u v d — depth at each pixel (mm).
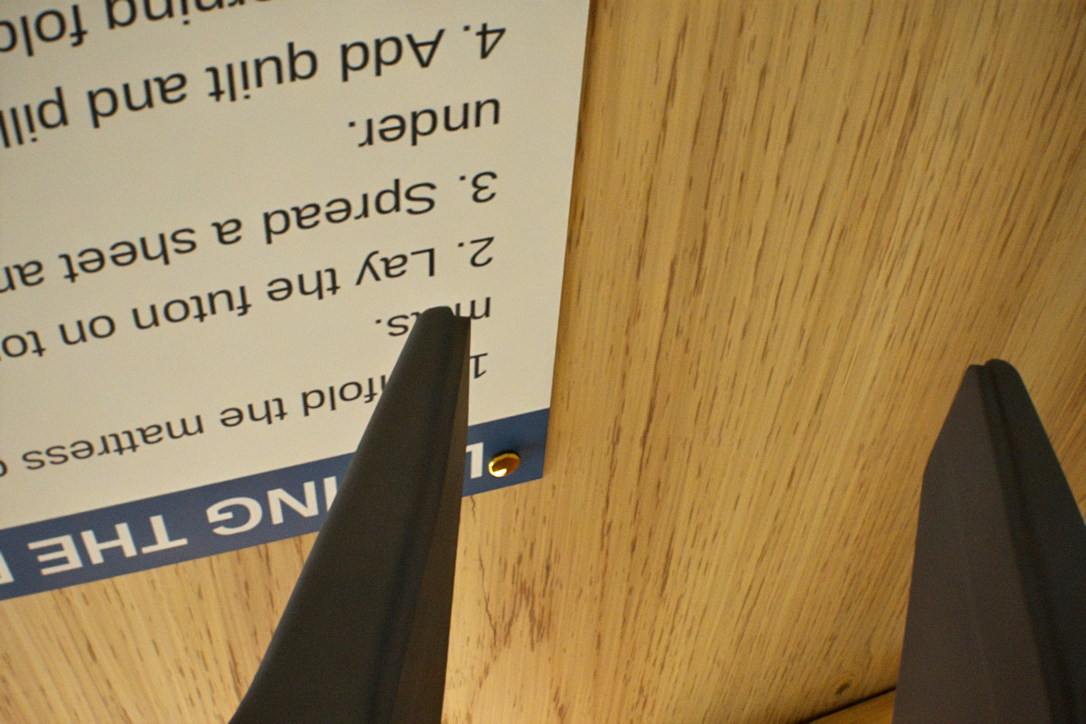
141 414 274
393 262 268
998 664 64
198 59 216
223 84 222
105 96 214
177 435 283
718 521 397
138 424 276
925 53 279
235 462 296
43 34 200
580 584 395
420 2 224
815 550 437
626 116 263
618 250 291
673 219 290
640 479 364
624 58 251
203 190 237
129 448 280
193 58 215
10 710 342
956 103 295
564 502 359
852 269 328
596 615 414
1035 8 280
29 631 318
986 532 68
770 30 258
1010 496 66
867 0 261
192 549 315
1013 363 395
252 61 220
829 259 321
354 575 60
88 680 343
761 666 496
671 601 426
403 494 63
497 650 408
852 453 397
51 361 253
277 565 334
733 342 332
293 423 294
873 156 298
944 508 76
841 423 381
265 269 257
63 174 222
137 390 268
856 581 470
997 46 285
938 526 77
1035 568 62
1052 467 67
